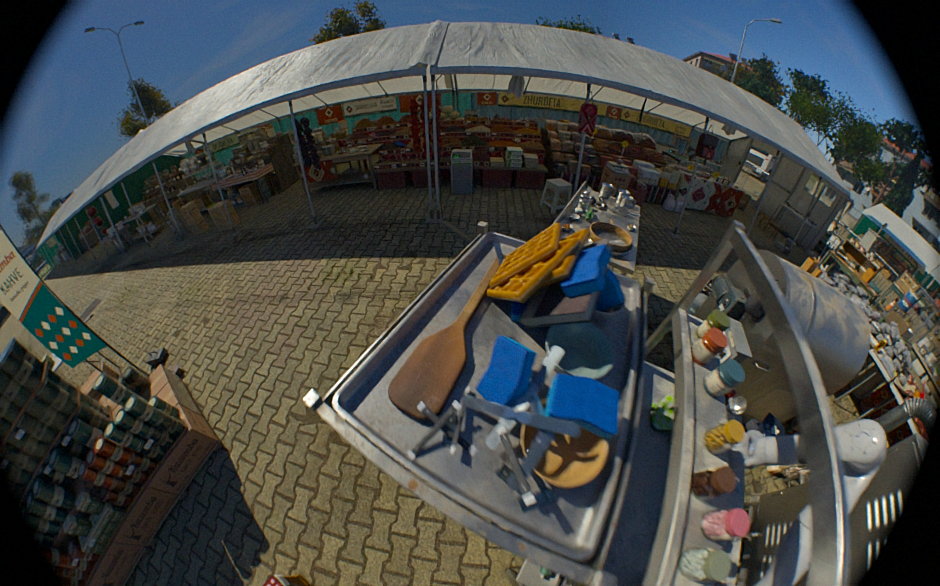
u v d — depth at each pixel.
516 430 0.349
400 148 4.182
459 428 0.336
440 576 0.902
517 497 0.281
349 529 1.056
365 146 4.043
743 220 4.085
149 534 0.624
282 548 0.910
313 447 1.388
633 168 3.750
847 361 0.522
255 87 2.856
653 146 4.244
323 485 1.222
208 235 3.774
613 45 2.940
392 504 1.179
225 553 0.791
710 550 0.205
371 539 1.027
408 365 0.414
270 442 1.373
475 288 0.572
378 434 0.344
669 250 2.953
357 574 0.879
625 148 4.049
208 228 4.017
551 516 0.259
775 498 0.599
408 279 2.563
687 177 3.604
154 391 1.179
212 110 2.690
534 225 3.318
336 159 3.984
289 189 5.042
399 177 4.243
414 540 1.040
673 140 5.644
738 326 0.977
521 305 0.494
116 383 0.762
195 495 0.990
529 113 6.129
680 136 5.499
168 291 2.578
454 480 0.301
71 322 0.784
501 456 0.323
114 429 0.598
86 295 2.662
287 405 1.585
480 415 0.369
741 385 1.062
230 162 4.440
